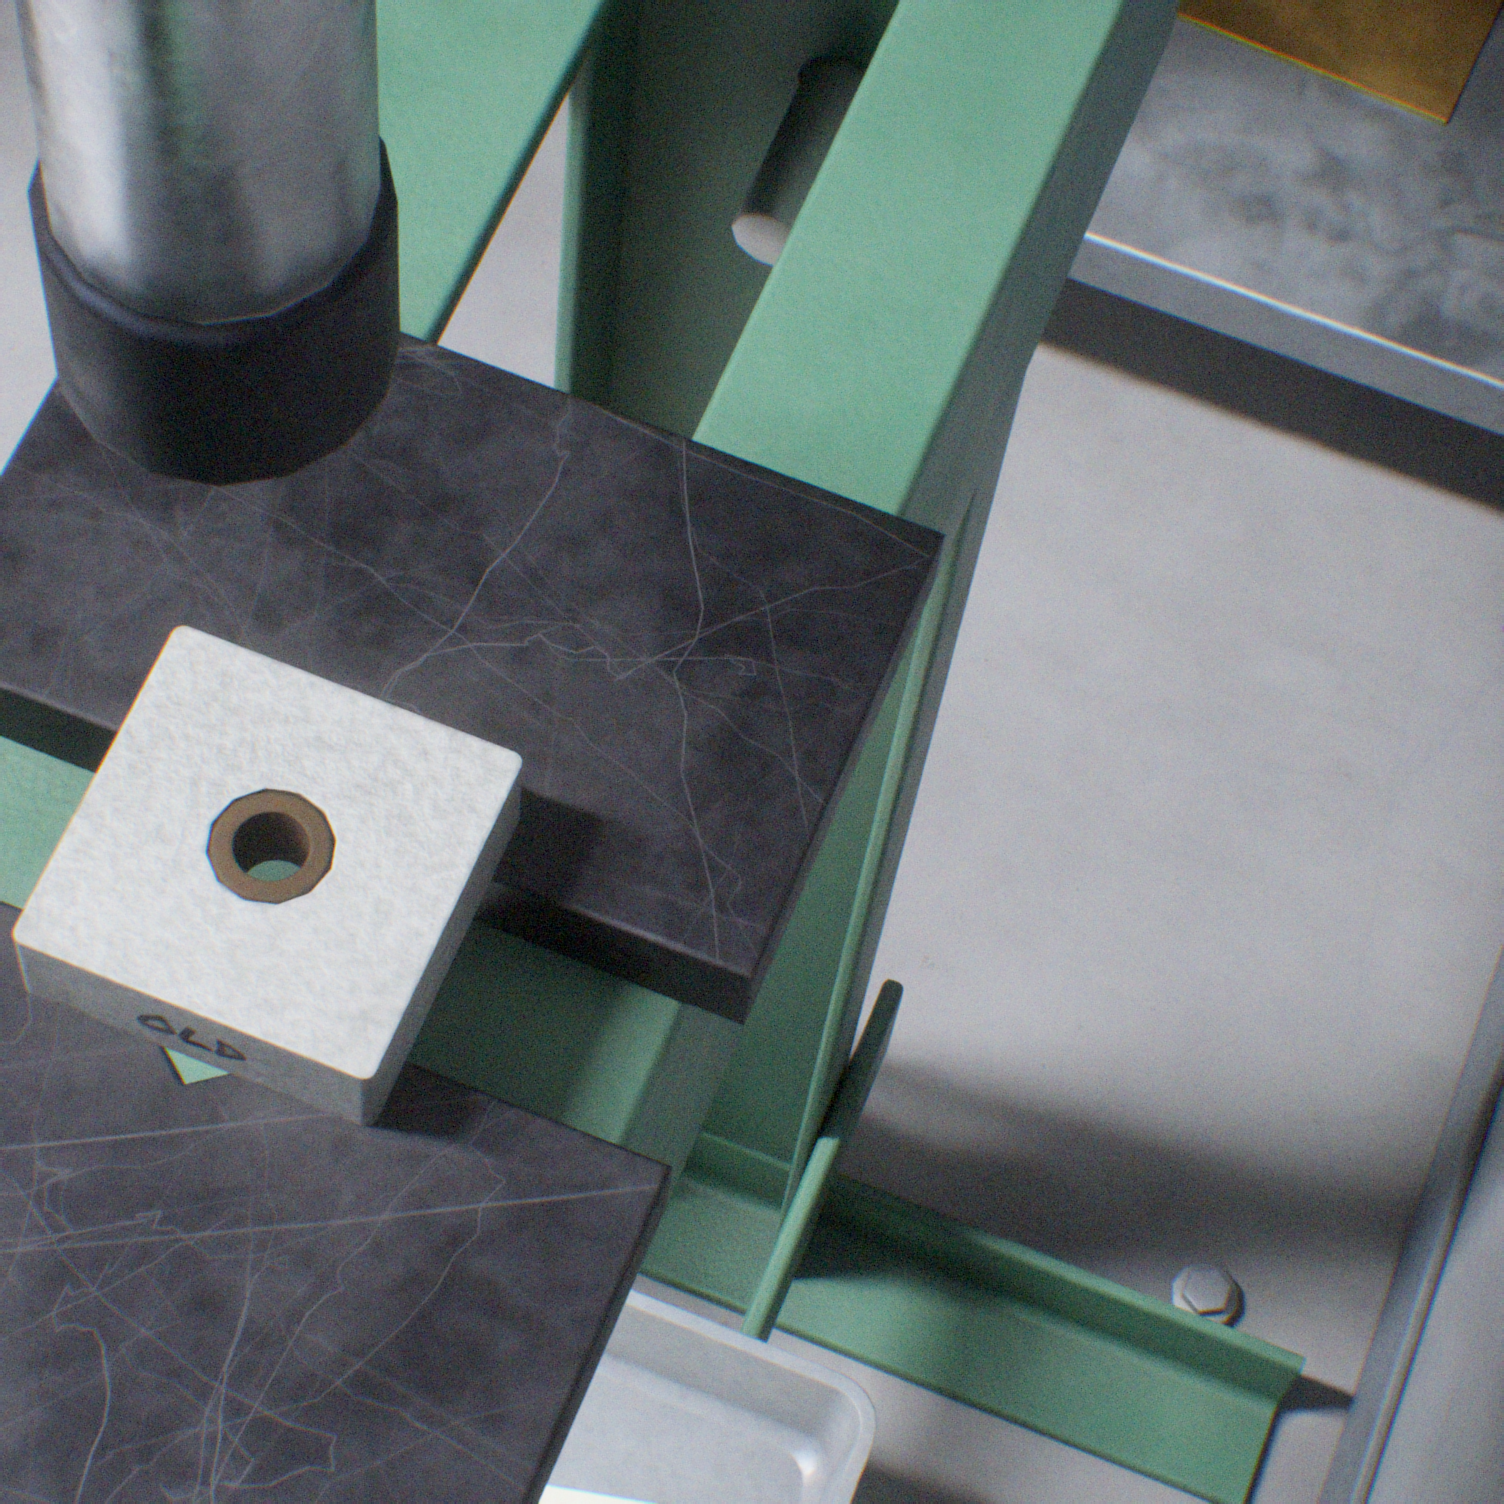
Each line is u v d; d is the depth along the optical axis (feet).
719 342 3.220
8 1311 1.892
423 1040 2.040
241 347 1.403
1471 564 5.388
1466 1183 4.618
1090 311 5.539
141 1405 1.875
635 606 2.091
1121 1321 4.758
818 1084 4.240
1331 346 4.959
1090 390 5.479
